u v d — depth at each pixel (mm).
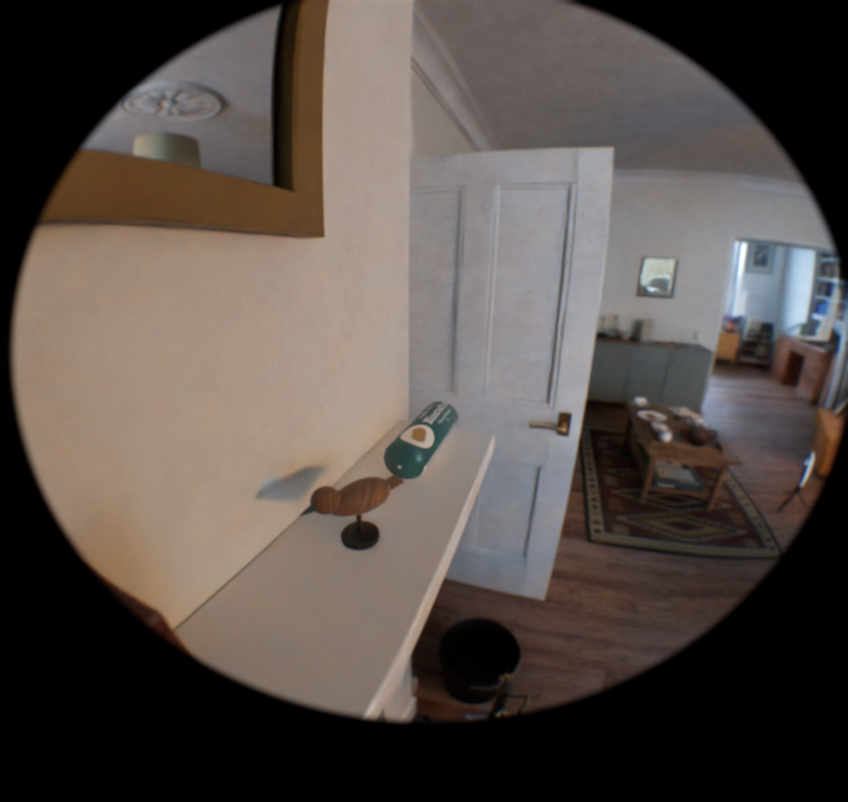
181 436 275
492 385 1316
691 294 3558
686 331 3664
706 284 3485
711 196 3253
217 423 310
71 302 190
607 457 2764
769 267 5422
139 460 241
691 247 3443
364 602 313
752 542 1714
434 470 547
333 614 298
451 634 1140
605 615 1392
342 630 282
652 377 3510
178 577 271
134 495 237
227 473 324
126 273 221
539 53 1473
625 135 2440
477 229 1176
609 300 3841
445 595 1535
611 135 2470
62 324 186
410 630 286
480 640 1185
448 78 1714
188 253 265
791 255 5072
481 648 1190
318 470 470
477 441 642
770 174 2772
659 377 3488
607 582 1578
